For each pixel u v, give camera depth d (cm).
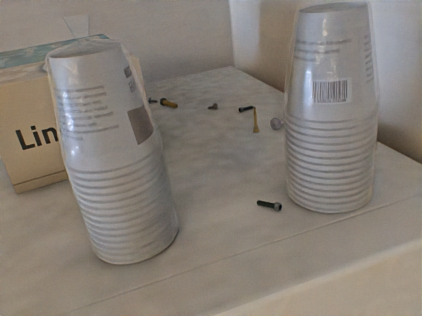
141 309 25.6
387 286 28.6
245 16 79.0
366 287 27.8
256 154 43.3
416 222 29.7
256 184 37.6
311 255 27.9
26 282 29.4
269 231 30.9
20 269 30.9
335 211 31.7
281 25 65.3
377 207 32.0
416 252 28.0
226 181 38.8
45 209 38.7
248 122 52.2
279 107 55.7
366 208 32.0
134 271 28.9
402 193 33.3
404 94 42.6
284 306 25.8
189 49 86.7
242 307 24.8
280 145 44.6
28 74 40.9
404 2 39.5
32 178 42.4
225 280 26.8
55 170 43.0
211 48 88.2
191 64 88.3
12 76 41.0
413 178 35.1
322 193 31.2
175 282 27.3
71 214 37.2
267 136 47.3
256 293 25.5
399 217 30.5
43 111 40.1
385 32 43.0
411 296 30.1
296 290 25.7
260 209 33.8
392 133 46.0
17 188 42.1
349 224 30.5
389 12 41.7
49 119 40.7
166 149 47.8
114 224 27.8
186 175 41.1
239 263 28.1
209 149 46.1
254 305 25.0
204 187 38.3
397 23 41.1
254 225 31.9
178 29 84.2
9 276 30.3
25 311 26.8
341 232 29.8
